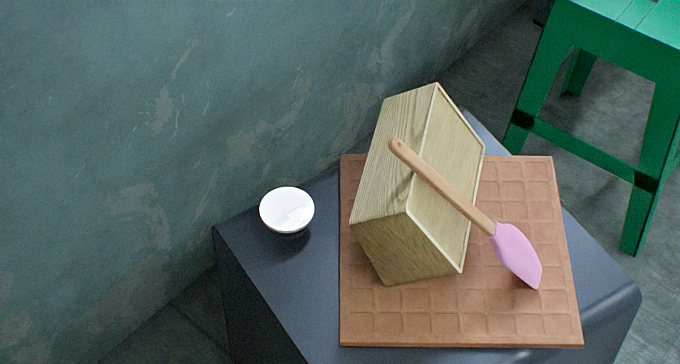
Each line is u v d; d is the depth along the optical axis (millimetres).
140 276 1583
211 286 1719
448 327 1198
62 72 1193
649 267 1755
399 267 1186
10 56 1115
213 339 1652
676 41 1470
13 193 1243
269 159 1702
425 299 1222
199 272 1727
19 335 1416
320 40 1618
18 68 1134
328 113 1777
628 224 1729
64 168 1293
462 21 2009
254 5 1424
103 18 1198
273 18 1479
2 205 1239
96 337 1580
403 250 1156
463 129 1258
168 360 1626
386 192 1136
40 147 1235
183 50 1353
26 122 1192
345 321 1201
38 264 1361
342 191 1325
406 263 1176
